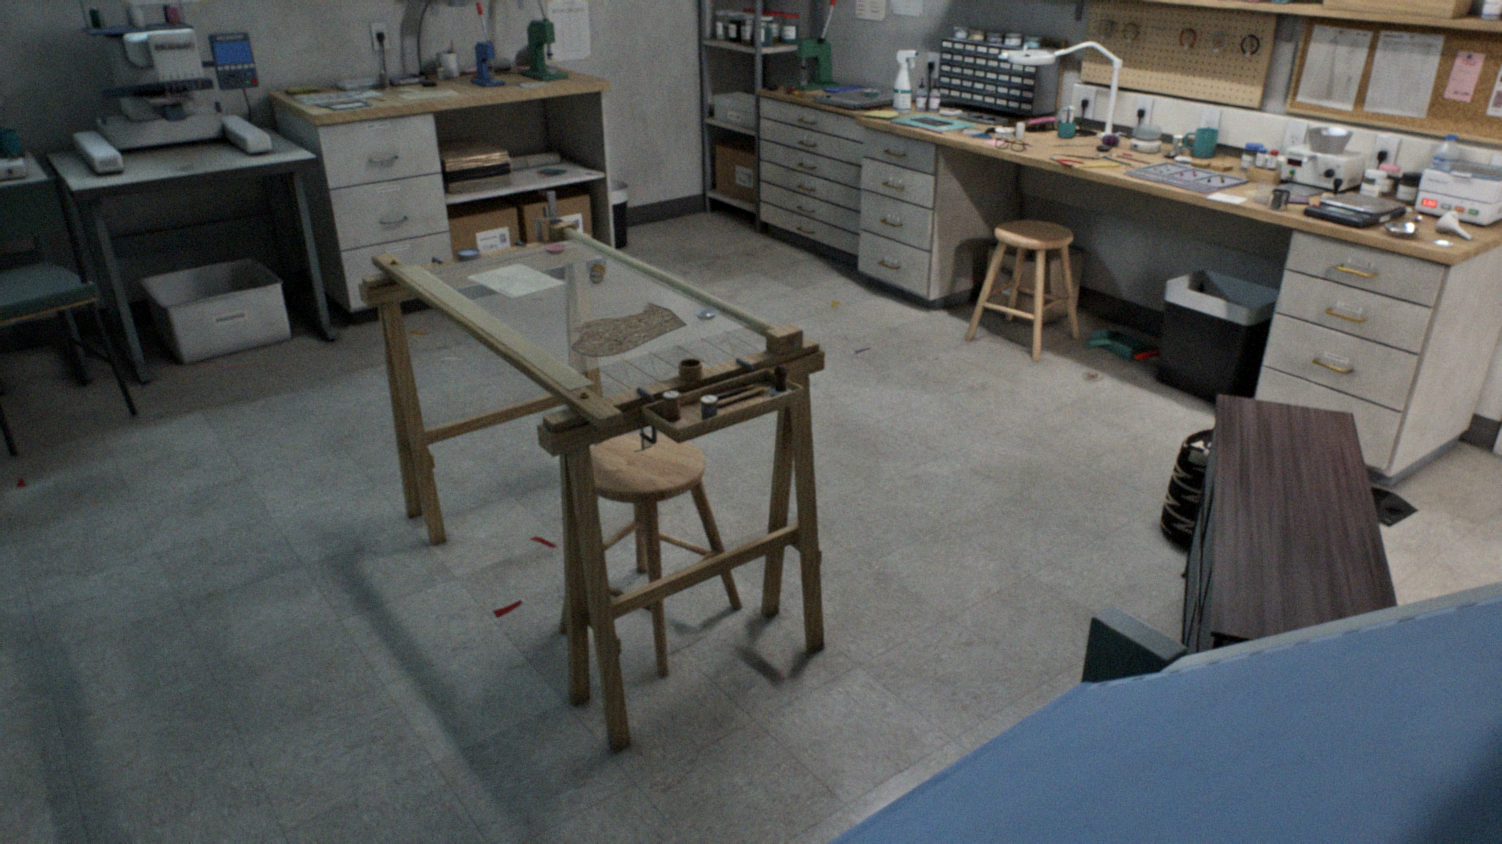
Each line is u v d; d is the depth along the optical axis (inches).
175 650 102.04
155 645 102.72
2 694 96.60
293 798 85.46
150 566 114.64
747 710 94.33
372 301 106.88
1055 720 43.29
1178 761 30.76
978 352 165.99
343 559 115.68
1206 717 33.92
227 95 173.40
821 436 140.98
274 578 112.56
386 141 166.73
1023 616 106.27
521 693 96.42
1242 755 28.68
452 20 190.64
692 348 167.83
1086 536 119.21
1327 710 29.10
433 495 116.40
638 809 84.29
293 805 84.81
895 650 101.63
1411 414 123.08
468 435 141.60
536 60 187.90
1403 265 117.75
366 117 162.90
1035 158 152.49
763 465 134.01
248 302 165.58
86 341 171.27
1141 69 160.18
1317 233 123.47
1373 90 135.98
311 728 92.53
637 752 89.82
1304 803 23.57
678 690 96.70
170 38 149.09
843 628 104.65
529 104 203.18
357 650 101.93
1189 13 151.90
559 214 194.61
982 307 167.59
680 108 225.26
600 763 88.71
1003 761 40.58
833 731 91.96
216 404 150.33
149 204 172.20
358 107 162.73
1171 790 28.55
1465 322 123.06
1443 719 24.64
